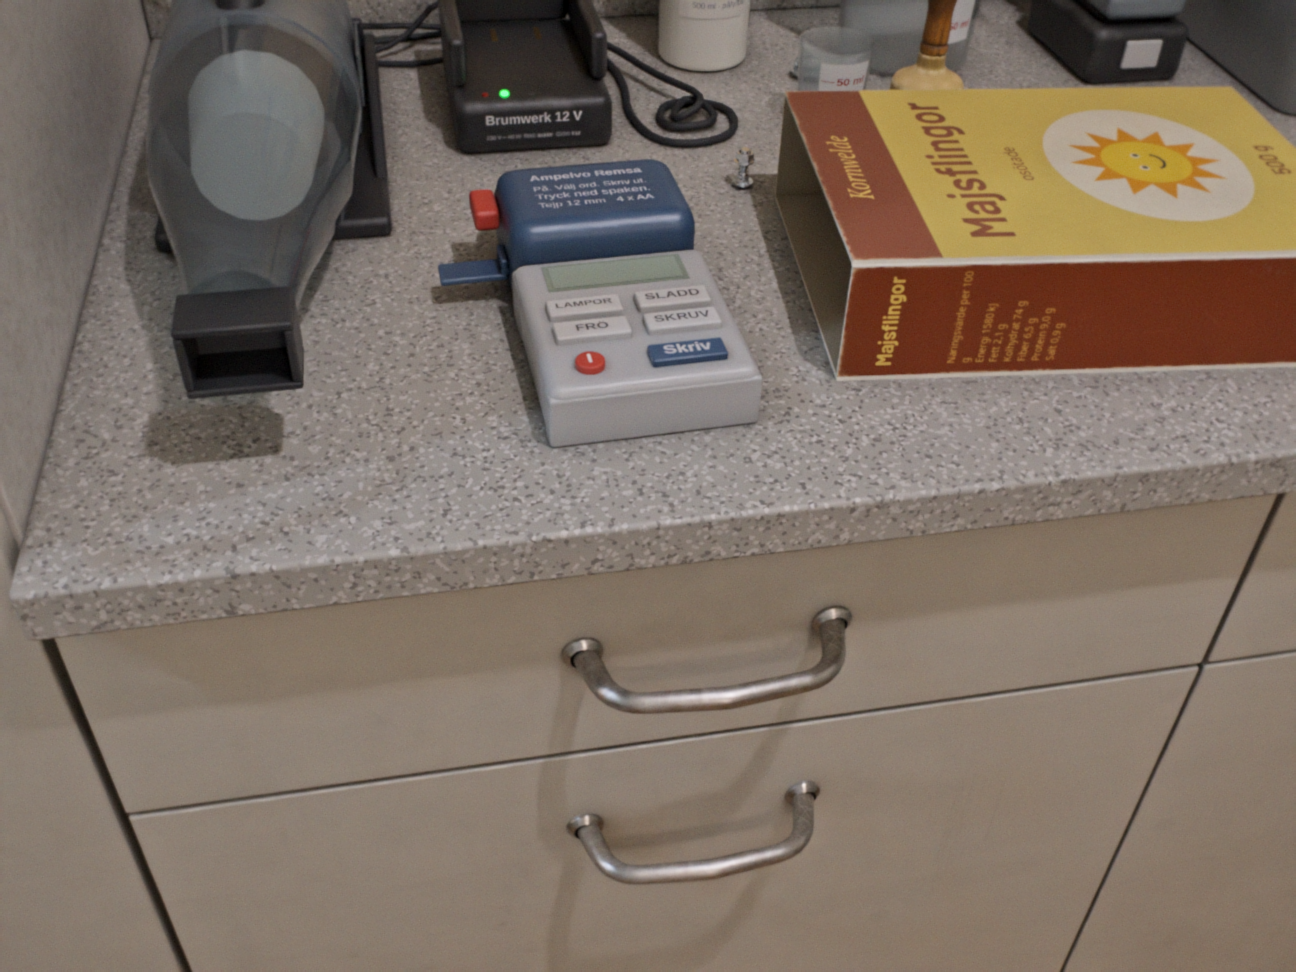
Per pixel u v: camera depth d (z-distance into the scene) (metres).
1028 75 0.933
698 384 0.585
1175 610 0.701
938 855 0.821
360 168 0.769
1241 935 0.987
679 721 0.680
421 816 0.690
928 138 0.695
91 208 0.718
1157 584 0.683
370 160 0.777
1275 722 0.796
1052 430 0.610
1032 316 0.621
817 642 0.659
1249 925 0.979
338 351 0.644
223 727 0.615
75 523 0.543
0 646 0.554
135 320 0.661
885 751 0.734
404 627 0.594
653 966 0.842
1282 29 0.875
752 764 0.717
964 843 0.817
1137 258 0.607
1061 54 0.946
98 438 0.587
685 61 0.916
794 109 0.719
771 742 0.707
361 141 0.796
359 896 0.727
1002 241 0.611
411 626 0.595
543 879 0.751
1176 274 0.613
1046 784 0.791
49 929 0.691
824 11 1.020
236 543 0.536
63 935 0.697
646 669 0.647
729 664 0.657
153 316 0.664
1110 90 0.750
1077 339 0.633
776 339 0.663
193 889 0.693
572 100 0.802
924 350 0.629
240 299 0.533
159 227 0.711
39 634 0.525
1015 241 0.612
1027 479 0.582
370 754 0.648
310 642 0.589
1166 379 0.645
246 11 0.660
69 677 0.592
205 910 0.707
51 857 0.653
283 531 0.543
